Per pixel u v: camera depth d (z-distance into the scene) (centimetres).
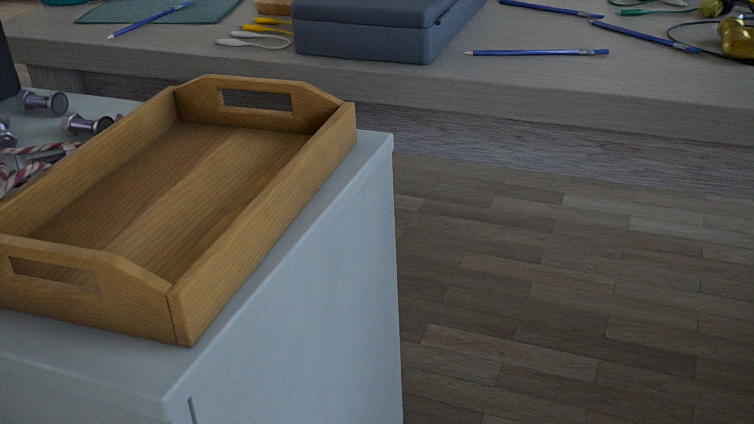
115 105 87.1
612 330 154.4
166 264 56.9
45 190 62.7
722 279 167.2
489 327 157.1
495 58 80.1
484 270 174.5
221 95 77.3
